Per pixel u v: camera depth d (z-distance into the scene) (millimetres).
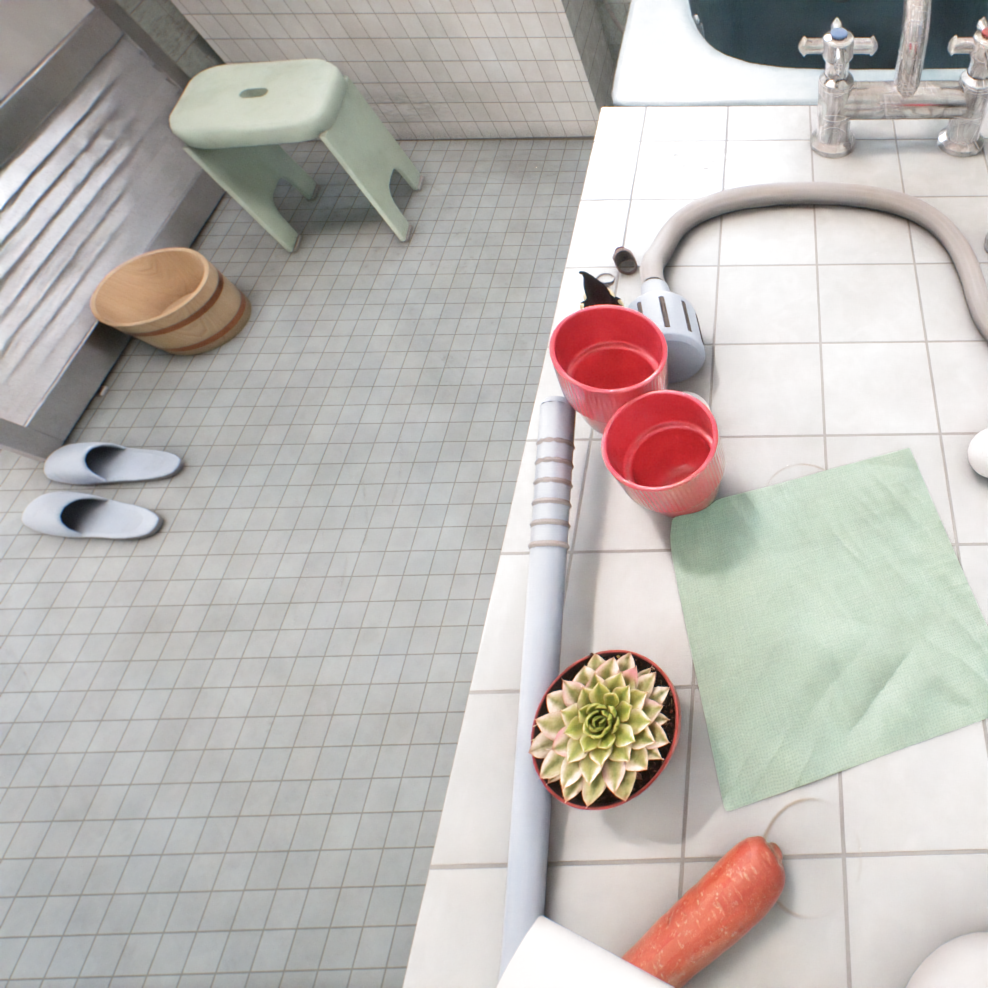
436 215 1456
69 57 1162
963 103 564
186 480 1116
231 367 1238
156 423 1173
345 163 1223
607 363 421
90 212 1200
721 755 349
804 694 365
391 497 1102
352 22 1323
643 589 396
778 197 557
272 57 1389
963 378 478
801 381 476
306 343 1269
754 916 286
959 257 518
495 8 1304
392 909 814
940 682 369
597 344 404
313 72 1202
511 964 185
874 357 488
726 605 390
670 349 429
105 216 1229
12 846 845
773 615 387
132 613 999
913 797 340
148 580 1026
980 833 332
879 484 432
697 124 630
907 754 351
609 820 334
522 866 301
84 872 831
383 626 992
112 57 1246
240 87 1182
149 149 1308
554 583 351
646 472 410
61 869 833
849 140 605
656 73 674
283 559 1045
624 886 320
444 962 304
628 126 628
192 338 1214
